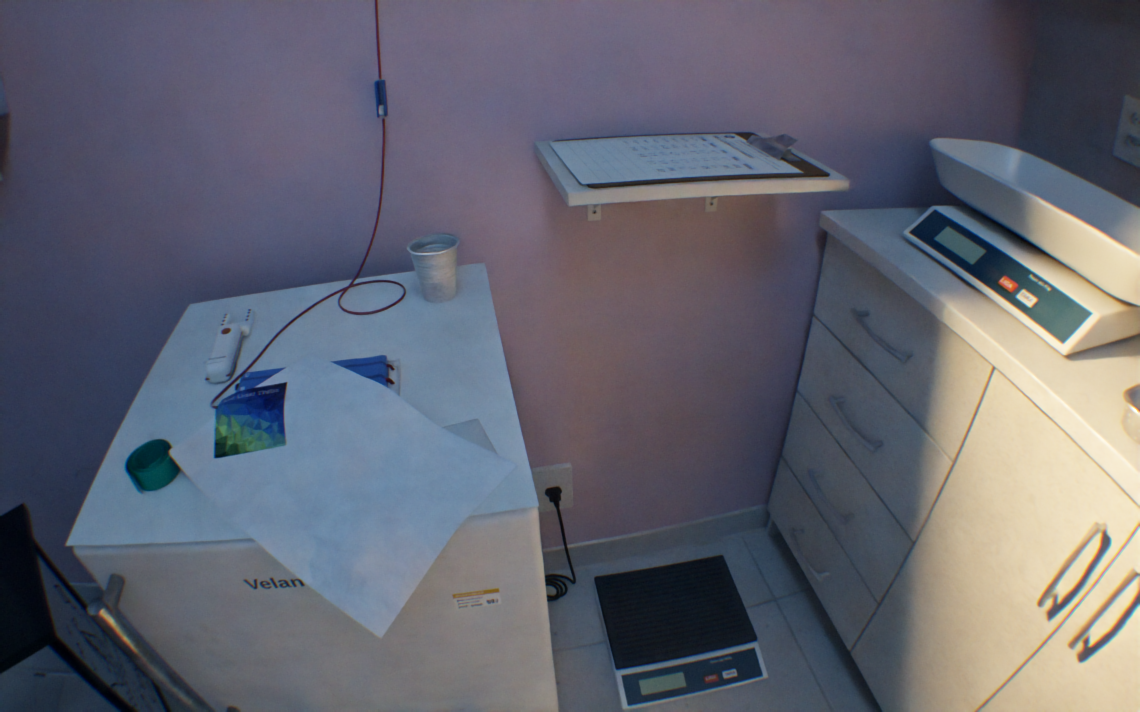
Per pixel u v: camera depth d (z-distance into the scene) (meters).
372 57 0.777
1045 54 0.944
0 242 0.730
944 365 0.804
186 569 0.477
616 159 0.798
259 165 0.815
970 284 0.811
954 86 0.987
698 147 0.855
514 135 0.888
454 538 0.519
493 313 0.802
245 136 0.786
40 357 0.855
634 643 1.211
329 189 0.863
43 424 0.923
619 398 1.197
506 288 1.020
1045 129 1.001
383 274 0.957
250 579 0.499
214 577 0.489
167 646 0.536
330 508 0.510
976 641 0.728
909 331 0.878
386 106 0.795
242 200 0.834
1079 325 0.629
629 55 0.858
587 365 1.139
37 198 0.721
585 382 1.158
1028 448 0.645
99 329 0.867
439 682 0.655
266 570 0.497
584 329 1.096
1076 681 0.526
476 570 0.549
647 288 1.080
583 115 0.894
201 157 0.782
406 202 0.904
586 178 0.727
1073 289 0.672
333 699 0.643
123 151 0.737
